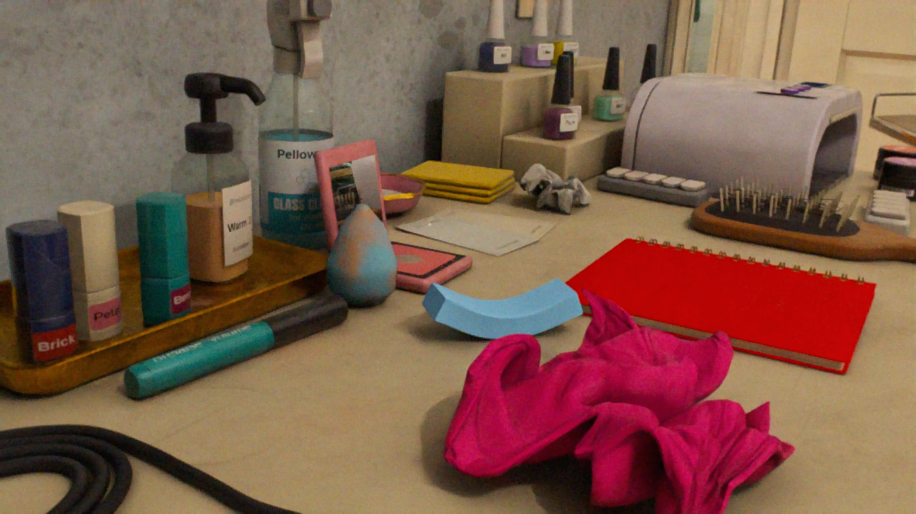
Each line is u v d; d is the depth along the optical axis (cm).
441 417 38.2
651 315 48.7
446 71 88.3
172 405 38.1
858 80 212.2
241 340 41.9
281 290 48.2
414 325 47.8
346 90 75.5
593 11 115.5
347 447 35.5
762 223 65.5
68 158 54.1
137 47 56.8
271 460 34.3
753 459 32.2
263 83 67.0
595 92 97.9
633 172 79.3
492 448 33.2
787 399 41.3
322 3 53.4
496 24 83.9
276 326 43.6
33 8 50.4
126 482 31.6
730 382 42.8
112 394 38.9
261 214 59.4
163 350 42.6
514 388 36.1
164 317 45.2
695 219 68.3
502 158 81.9
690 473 28.7
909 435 38.5
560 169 79.1
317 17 54.3
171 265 44.6
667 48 141.0
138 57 57.0
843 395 41.9
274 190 57.9
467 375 34.8
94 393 38.9
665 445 29.2
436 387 40.9
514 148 81.0
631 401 35.0
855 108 83.9
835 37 212.7
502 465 31.6
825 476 34.9
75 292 42.5
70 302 40.0
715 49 258.0
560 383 34.9
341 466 34.1
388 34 79.0
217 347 40.9
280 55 56.4
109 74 55.4
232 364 41.9
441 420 37.9
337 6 72.5
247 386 40.2
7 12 49.1
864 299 52.2
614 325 41.7
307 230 58.7
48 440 34.1
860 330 49.2
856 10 208.9
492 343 36.2
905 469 35.7
